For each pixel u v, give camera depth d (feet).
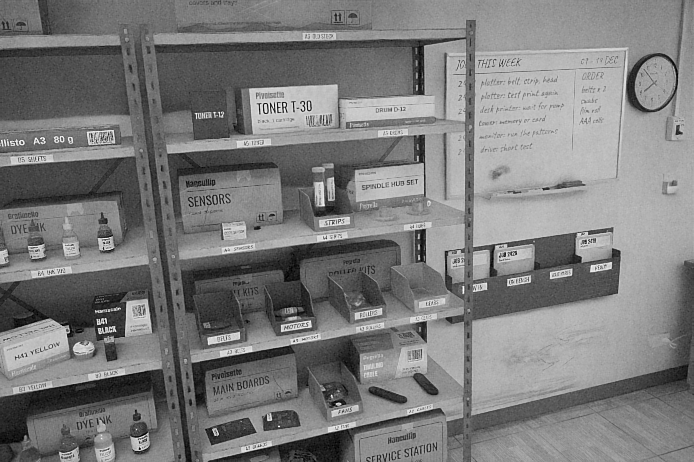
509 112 8.698
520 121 8.790
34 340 6.136
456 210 7.407
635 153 9.657
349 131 6.433
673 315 10.742
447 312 7.349
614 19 8.970
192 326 7.165
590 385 10.471
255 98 6.370
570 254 9.672
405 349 8.157
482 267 9.146
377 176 7.515
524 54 8.567
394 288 7.860
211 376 7.339
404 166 7.625
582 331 10.136
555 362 10.096
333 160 8.048
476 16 8.248
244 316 7.405
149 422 7.134
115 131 5.896
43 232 6.303
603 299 10.128
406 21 7.944
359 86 7.936
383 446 7.687
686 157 10.019
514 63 8.547
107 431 6.977
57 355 6.330
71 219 6.348
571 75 8.895
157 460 6.636
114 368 6.189
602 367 10.468
